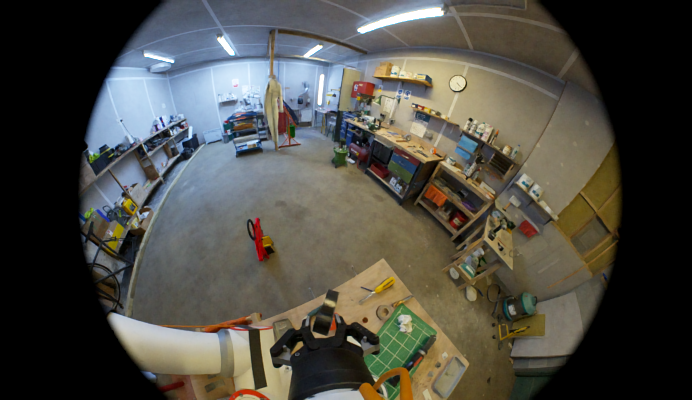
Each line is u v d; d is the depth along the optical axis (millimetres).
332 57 2904
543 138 525
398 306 425
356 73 2579
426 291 1125
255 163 2380
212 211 1342
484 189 1298
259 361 124
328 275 1167
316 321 156
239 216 1419
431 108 1722
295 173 2320
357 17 916
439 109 1619
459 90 1217
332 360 60
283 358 74
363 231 1640
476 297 969
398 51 1655
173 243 810
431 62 1338
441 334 323
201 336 88
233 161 2327
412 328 354
